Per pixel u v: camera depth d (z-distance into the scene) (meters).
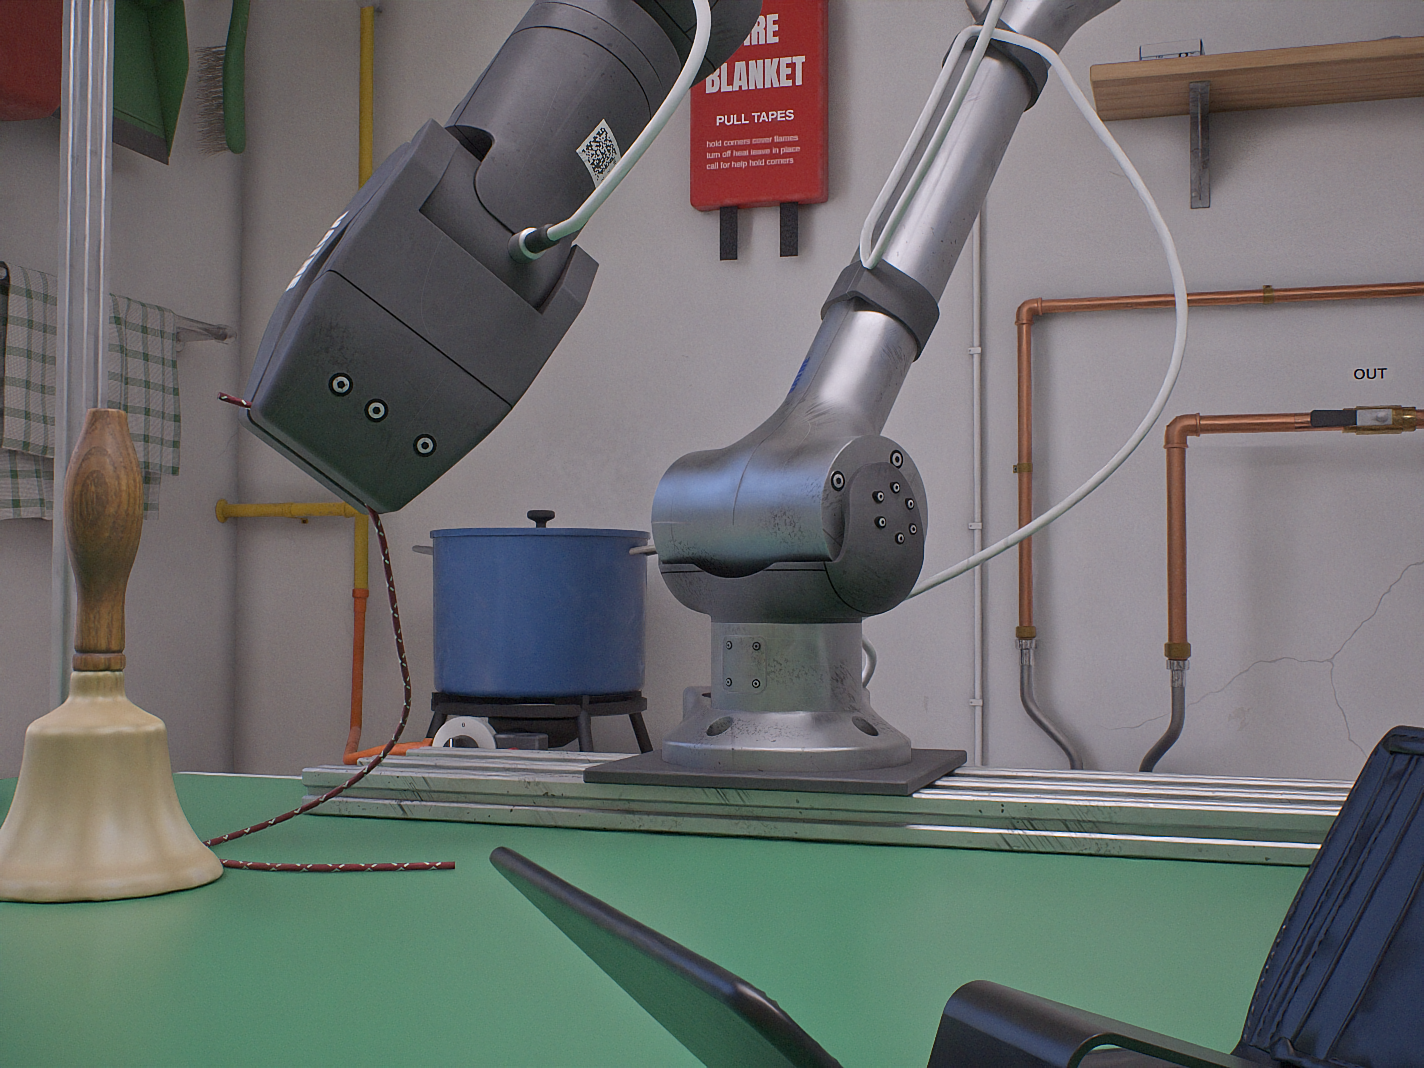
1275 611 1.962
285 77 2.377
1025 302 2.034
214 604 2.313
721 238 2.155
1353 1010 0.300
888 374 0.725
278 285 2.367
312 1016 0.377
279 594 2.347
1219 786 0.685
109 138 0.913
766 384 2.153
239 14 2.232
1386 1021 0.292
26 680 1.940
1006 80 0.790
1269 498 1.969
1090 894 0.534
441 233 0.579
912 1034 0.363
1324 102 1.959
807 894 0.532
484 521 2.260
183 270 2.249
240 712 2.357
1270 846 0.591
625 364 2.210
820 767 0.656
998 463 2.062
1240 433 1.981
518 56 0.620
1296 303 1.969
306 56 2.369
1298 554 1.957
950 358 2.085
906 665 2.086
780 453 0.686
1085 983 0.411
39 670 1.962
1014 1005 0.223
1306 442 1.959
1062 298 2.048
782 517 0.668
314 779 0.718
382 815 0.706
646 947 0.195
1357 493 1.941
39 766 0.535
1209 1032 0.366
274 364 0.566
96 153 0.903
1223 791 0.644
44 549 1.973
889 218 0.716
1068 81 0.765
